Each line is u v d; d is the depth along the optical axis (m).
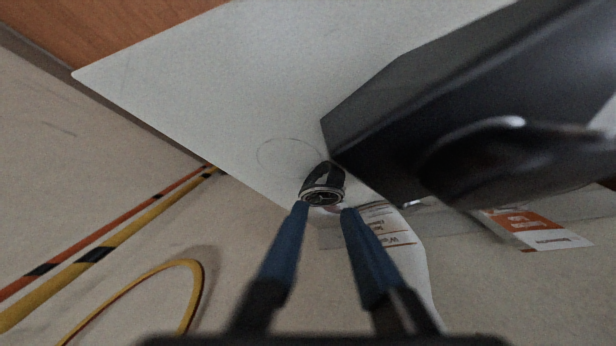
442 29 0.074
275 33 0.070
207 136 0.117
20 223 0.390
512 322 0.202
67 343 0.309
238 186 0.858
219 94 0.091
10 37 0.470
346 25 0.070
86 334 0.337
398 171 0.054
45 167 0.451
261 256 0.399
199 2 0.459
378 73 0.083
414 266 0.168
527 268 0.245
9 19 0.457
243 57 0.077
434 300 0.240
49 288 0.181
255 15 0.065
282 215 0.527
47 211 0.430
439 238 0.322
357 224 0.071
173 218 0.717
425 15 0.069
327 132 0.064
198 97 0.092
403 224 0.211
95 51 0.534
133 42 0.522
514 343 0.188
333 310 0.262
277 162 0.151
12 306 0.163
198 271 0.374
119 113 0.660
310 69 0.084
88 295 0.436
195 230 0.584
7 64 0.451
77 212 0.476
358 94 0.078
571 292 0.211
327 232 0.395
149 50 0.072
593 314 0.191
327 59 0.080
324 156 0.149
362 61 0.082
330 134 0.058
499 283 0.238
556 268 0.236
